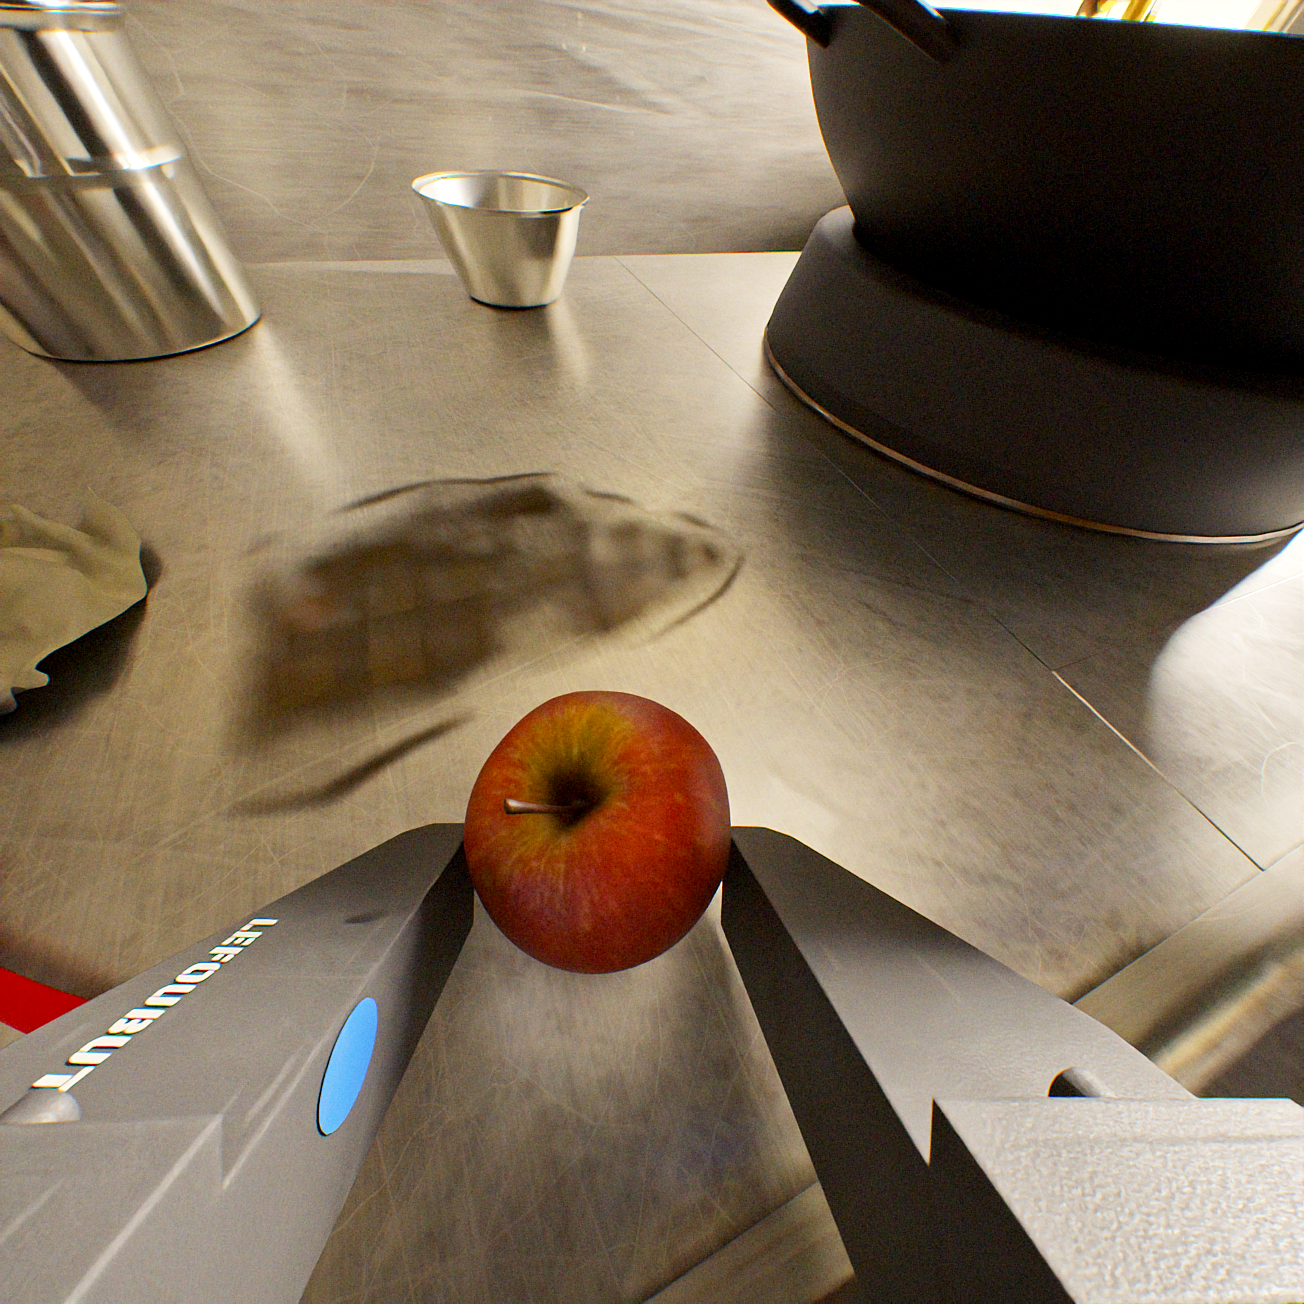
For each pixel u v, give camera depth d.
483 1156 0.097
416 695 0.160
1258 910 0.121
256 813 0.134
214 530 0.200
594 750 0.090
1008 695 0.180
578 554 0.207
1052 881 0.139
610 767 0.088
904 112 0.196
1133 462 0.222
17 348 0.277
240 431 0.244
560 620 0.184
